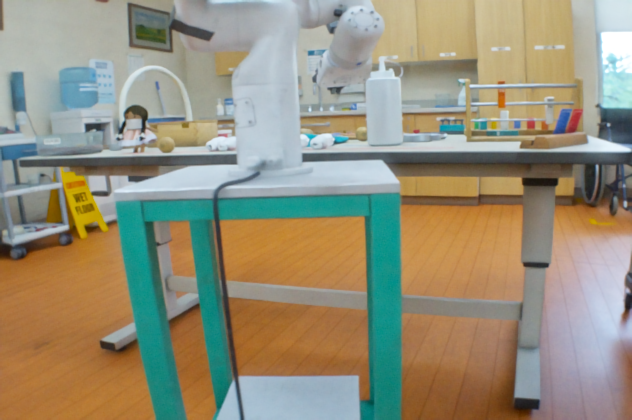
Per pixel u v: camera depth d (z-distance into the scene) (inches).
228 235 128.41
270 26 27.89
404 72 176.36
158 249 69.14
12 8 125.83
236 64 182.19
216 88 201.26
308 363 58.53
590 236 112.37
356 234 124.88
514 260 96.94
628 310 68.20
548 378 51.55
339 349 62.06
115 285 89.54
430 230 126.11
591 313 68.37
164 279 70.10
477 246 108.82
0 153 103.58
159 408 27.81
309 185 24.85
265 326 70.07
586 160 35.71
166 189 25.16
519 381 47.90
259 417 32.86
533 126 63.63
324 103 187.43
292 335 66.78
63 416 46.38
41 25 135.81
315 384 37.33
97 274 96.54
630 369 51.50
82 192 133.03
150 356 27.09
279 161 29.10
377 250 25.39
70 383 53.33
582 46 155.42
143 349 27.02
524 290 54.21
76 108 137.95
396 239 25.24
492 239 114.31
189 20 26.72
